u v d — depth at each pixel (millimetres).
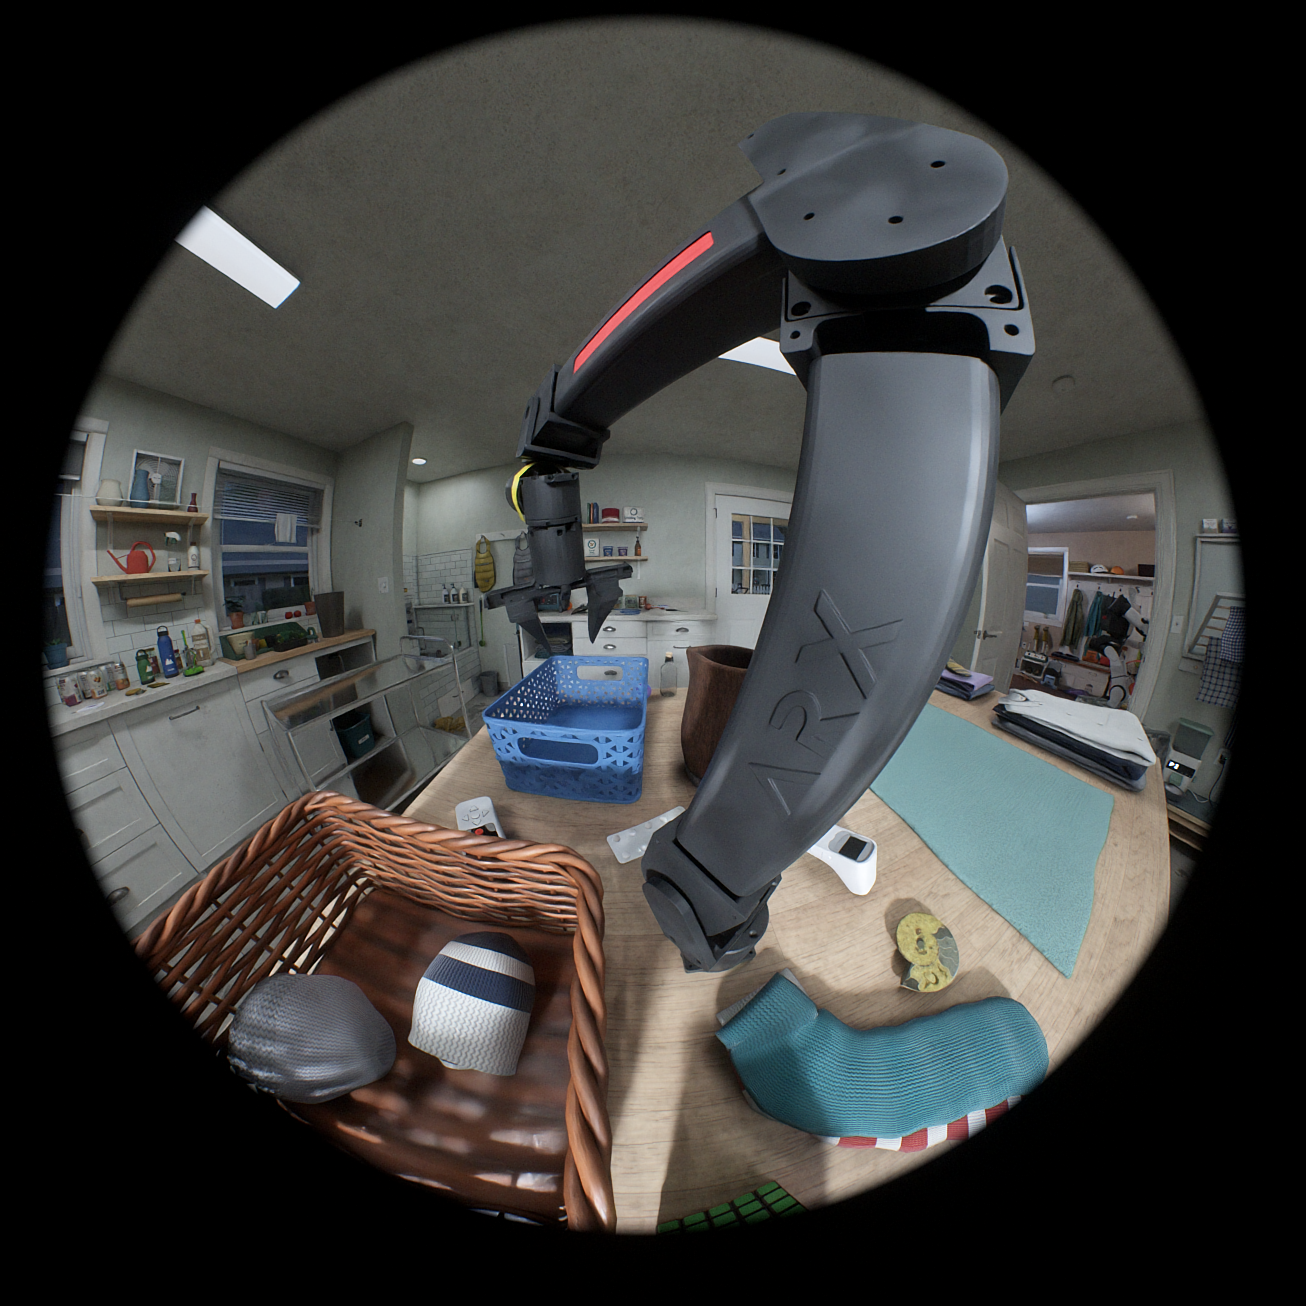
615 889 171
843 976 61
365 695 735
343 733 1073
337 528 1234
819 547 51
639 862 202
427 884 110
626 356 105
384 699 1450
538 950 101
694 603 2567
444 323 560
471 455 1937
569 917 119
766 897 108
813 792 55
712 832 84
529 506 214
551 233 302
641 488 2385
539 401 172
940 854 113
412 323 482
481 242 264
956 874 85
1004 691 965
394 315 398
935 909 71
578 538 247
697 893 86
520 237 291
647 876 118
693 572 2537
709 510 2423
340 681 807
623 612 2130
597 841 226
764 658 66
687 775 336
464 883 114
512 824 234
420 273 282
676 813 263
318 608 967
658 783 322
